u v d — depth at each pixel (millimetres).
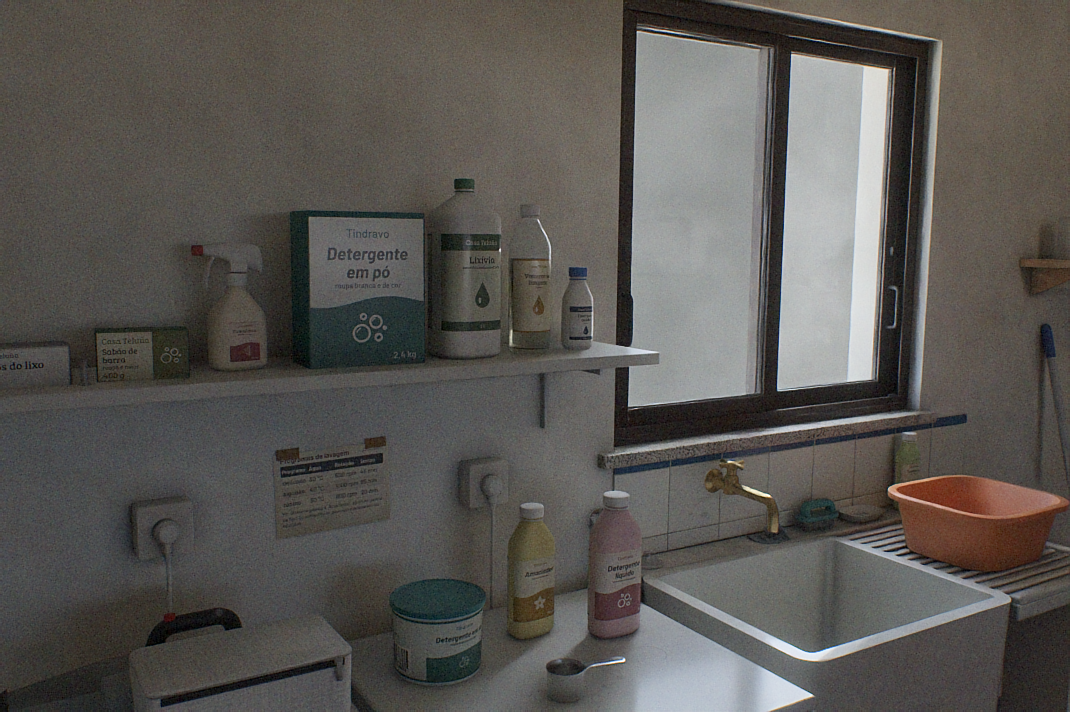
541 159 1807
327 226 1421
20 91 1348
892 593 2038
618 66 1875
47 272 1391
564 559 1940
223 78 1489
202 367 1444
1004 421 2696
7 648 1419
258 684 1175
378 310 1475
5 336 1372
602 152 1878
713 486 2114
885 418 2385
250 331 1410
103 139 1410
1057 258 2618
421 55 1657
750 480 2188
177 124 1461
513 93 1760
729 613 2028
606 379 1945
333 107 1586
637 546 1643
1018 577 1951
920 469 2513
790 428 2240
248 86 1510
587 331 1722
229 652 1229
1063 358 2818
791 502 2268
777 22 2131
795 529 2244
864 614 2103
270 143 1538
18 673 1430
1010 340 2667
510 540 1629
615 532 1615
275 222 1557
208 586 1566
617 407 2016
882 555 2063
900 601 2021
